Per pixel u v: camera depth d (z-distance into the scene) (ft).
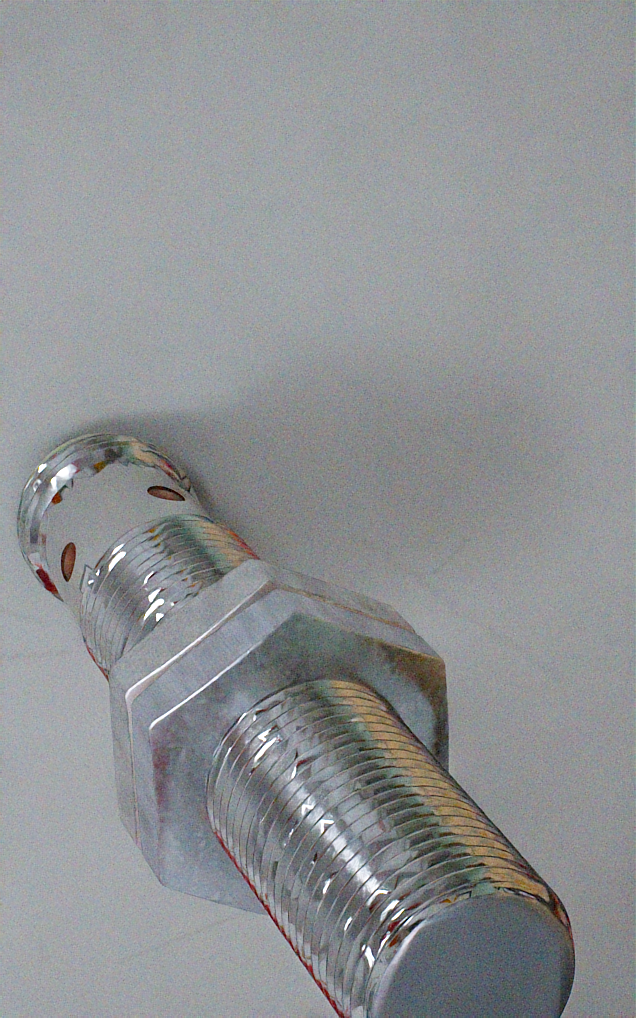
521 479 0.614
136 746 0.462
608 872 0.670
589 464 0.619
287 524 0.595
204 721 0.453
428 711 0.470
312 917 0.417
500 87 0.573
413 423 0.597
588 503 0.623
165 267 0.559
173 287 0.562
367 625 0.466
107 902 0.616
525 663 0.635
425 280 0.584
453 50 0.565
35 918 0.610
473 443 0.605
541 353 0.603
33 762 0.594
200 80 0.546
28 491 0.556
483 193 0.581
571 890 0.667
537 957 0.407
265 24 0.547
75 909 0.613
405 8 0.557
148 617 0.496
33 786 0.596
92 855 0.609
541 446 0.612
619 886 0.673
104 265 0.554
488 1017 0.408
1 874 0.602
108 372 0.564
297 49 0.551
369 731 0.441
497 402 0.603
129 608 0.502
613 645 0.642
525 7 0.567
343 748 0.436
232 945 0.634
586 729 0.649
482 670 0.631
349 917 0.407
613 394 0.614
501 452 0.609
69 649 0.586
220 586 0.471
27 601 0.578
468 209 0.581
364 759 0.434
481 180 0.580
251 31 0.546
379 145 0.567
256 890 0.440
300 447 0.588
